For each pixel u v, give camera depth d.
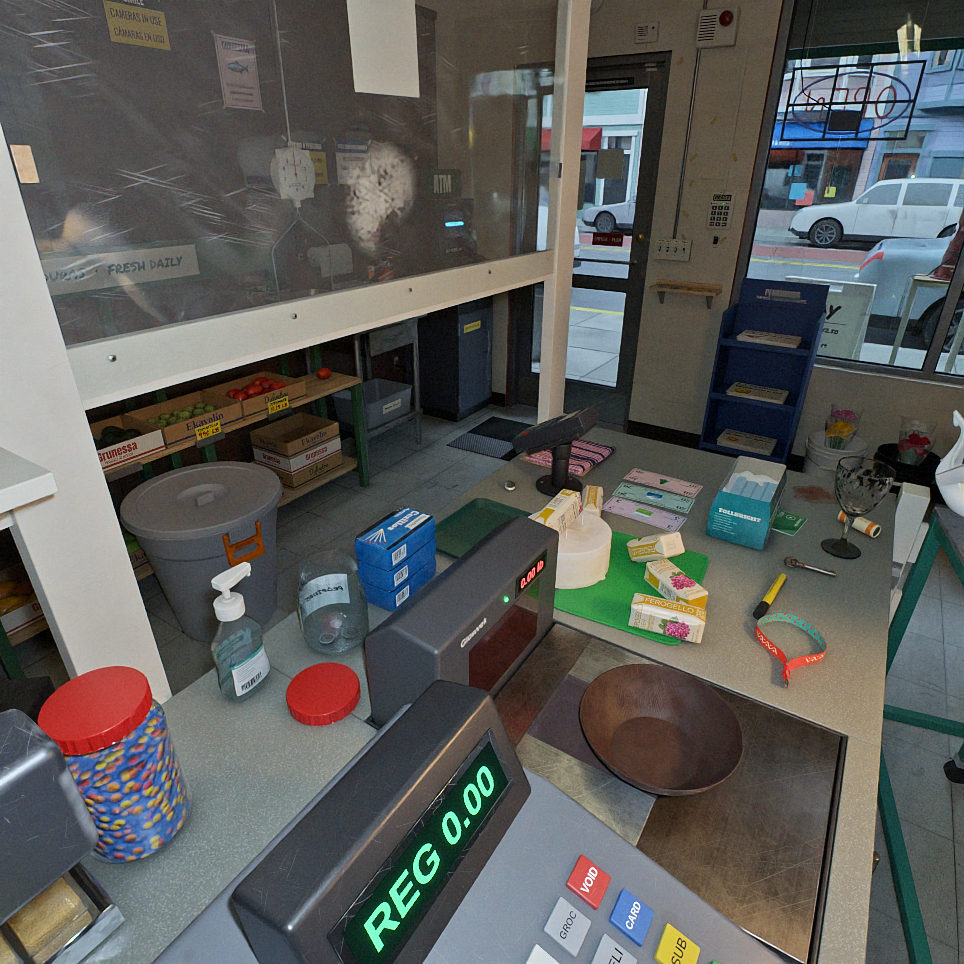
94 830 0.232
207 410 2.590
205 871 0.578
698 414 3.771
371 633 0.677
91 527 0.646
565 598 0.954
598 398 4.197
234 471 2.325
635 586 0.982
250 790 0.656
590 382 4.205
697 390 3.718
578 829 0.432
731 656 0.842
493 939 0.365
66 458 0.608
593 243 3.828
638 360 3.850
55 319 0.568
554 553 0.836
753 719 0.743
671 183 3.359
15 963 0.478
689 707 0.733
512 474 1.352
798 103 2.885
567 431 1.190
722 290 3.426
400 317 0.999
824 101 2.847
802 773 0.675
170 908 0.547
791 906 0.550
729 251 3.331
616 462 1.410
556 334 1.490
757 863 0.585
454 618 0.666
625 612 0.924
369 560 0.902
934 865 1.519
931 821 1.625
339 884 0.317
